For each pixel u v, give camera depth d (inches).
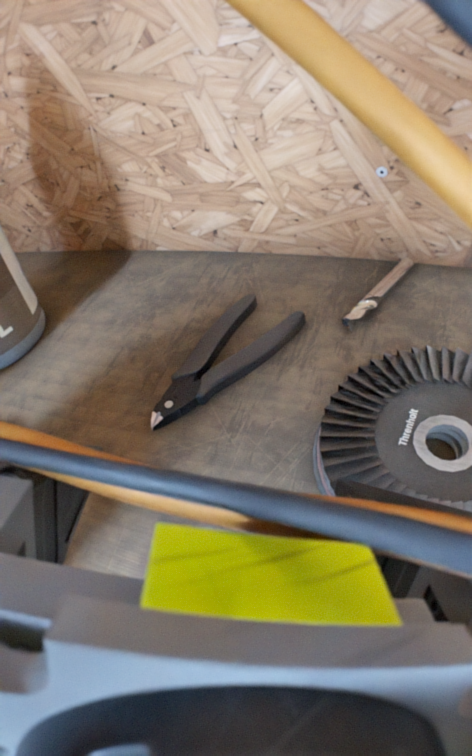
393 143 2.32
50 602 2.03
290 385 10.65
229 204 14.14
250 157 12.72
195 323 12.87
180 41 10.68
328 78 2.20
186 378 10.98
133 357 12.29
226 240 15.21
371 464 8.00
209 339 11.74
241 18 9.81
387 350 10.92
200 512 2.87
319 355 11.18
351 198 12.65
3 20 11.23
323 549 2.21
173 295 14.05
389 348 10.95
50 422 11.09
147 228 15.88
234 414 10.32
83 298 14.90
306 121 11.40
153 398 11.08
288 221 13.92
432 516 2.20
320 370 10.82
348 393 9.47
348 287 12.91
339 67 2.13
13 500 2.78
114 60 11.55
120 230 16.33
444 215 11.98
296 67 10.38
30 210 16.92
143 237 16.24
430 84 9.59
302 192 13.03
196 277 14.55
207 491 2.43
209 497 2.42
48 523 3.63
